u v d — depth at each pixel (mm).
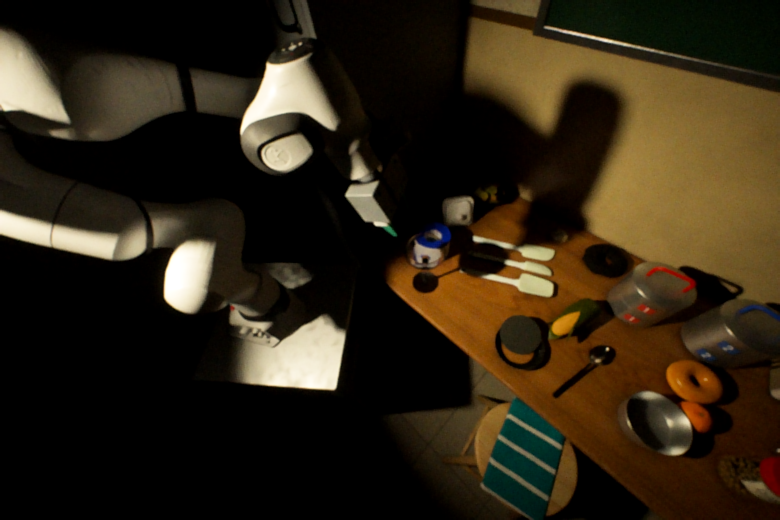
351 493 1191
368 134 416
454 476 1193
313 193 1170
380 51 633
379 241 1090
